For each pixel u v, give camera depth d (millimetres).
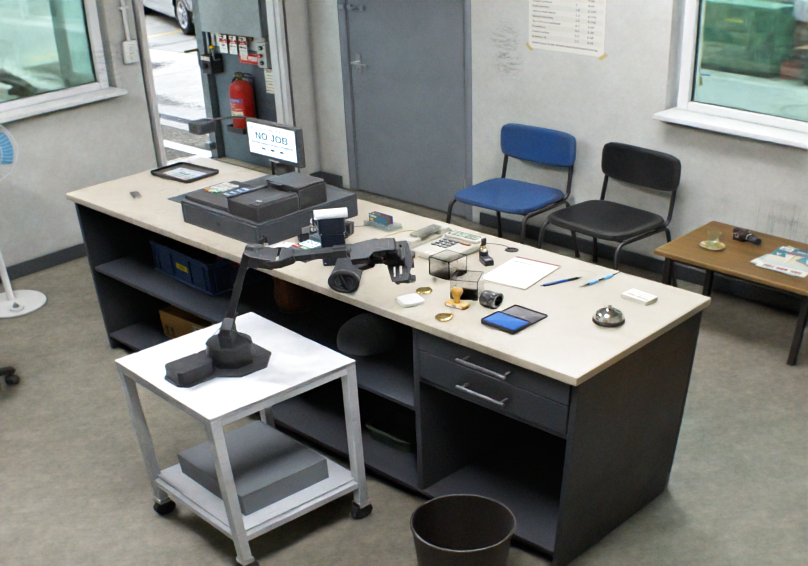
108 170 5143
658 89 4339
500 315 2665
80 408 3780
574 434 2507
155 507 3115
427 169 5623
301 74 5801
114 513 3151
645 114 4453
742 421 3566
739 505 3096
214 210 3274
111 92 4849
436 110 5354
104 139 5044
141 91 5077
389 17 5245
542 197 4704
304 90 5872
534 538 2866
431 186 5668
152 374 2701
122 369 2774
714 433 3501
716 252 4061
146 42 4954
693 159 4396
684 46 4198
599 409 2549
